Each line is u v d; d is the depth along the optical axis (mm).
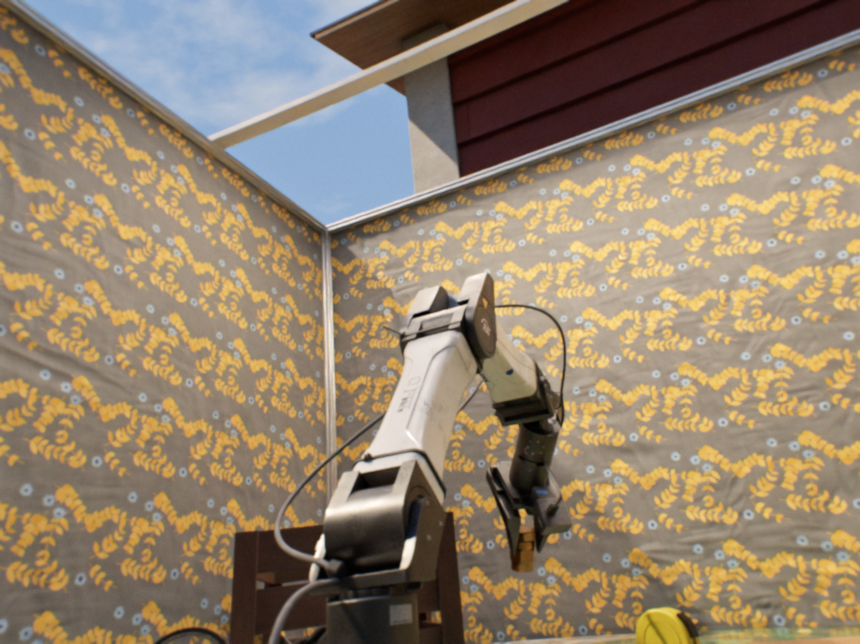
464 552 1400
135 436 1123
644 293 1408
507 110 1996
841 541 1144
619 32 1909
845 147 1335
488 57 2098
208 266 1380
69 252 1097
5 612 895
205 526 1213
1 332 970
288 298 1609
